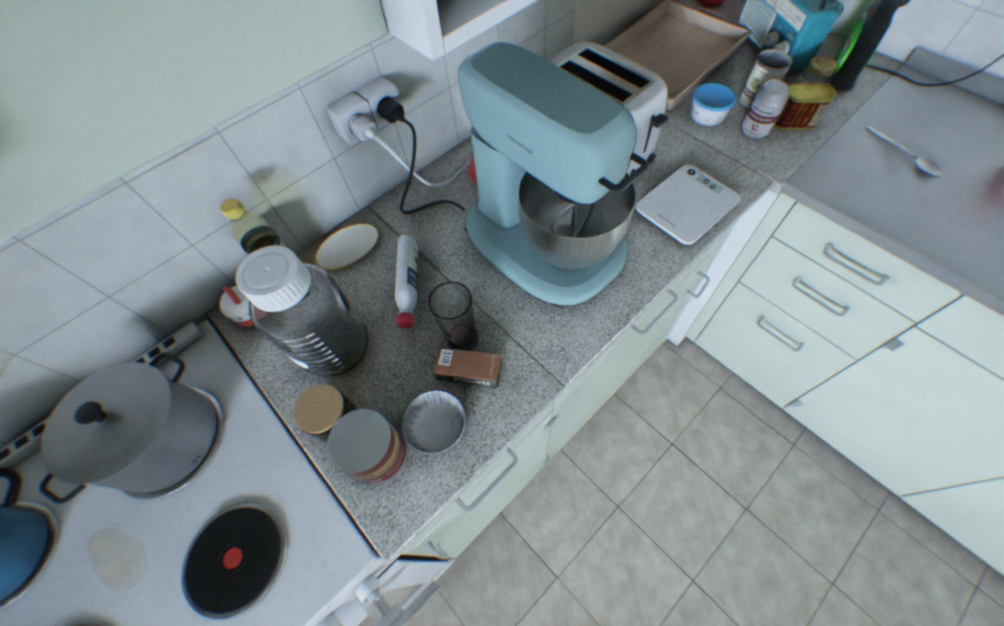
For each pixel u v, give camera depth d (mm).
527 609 1398
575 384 965
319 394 732
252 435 790
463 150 1102
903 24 1141
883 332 1085
